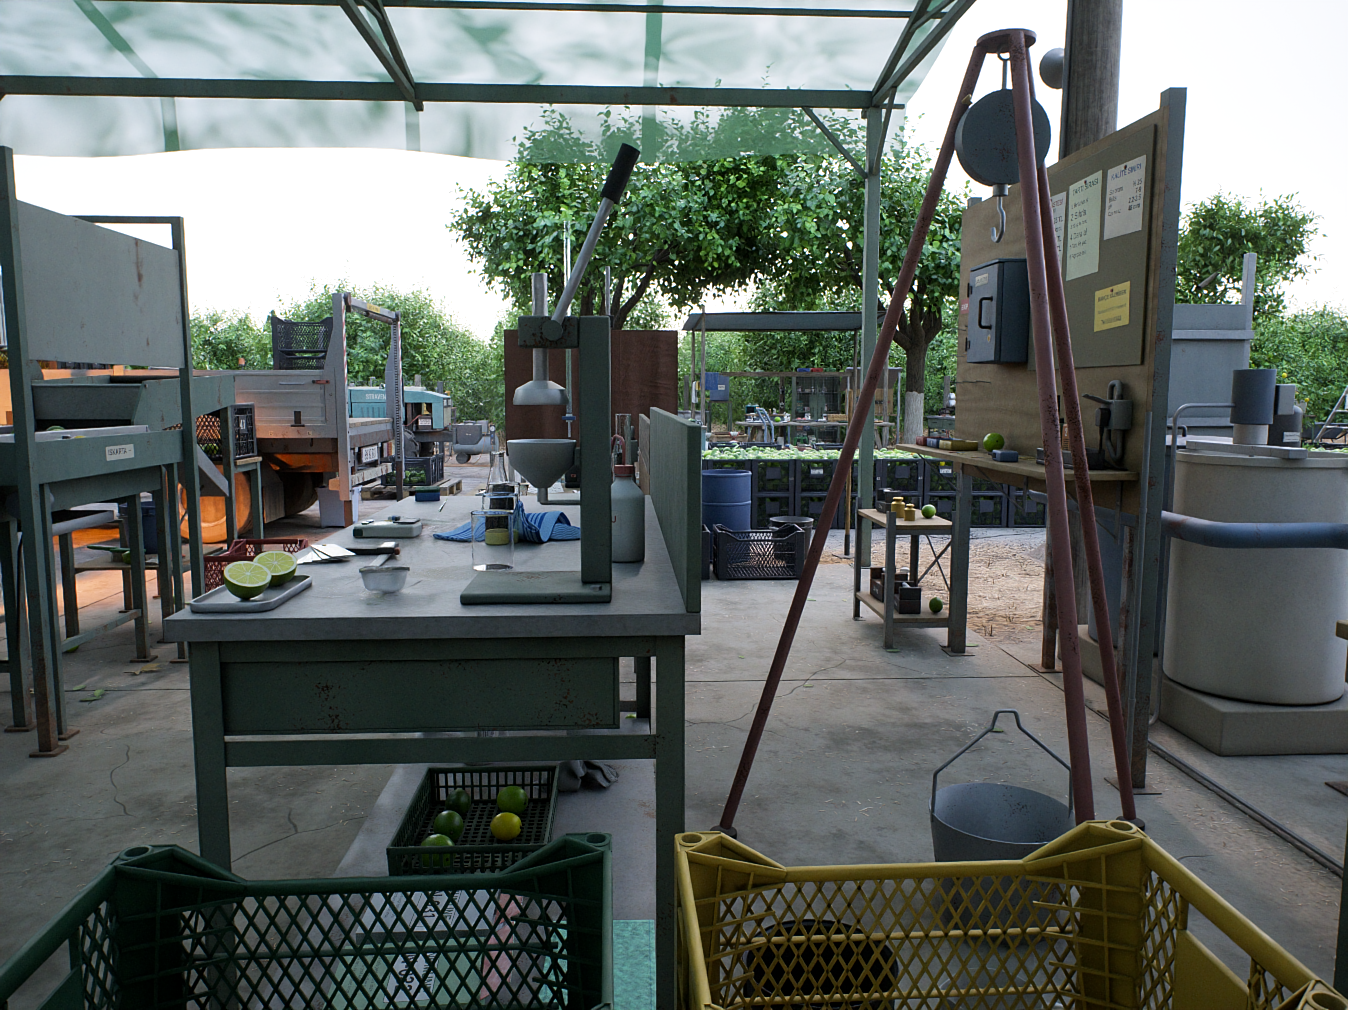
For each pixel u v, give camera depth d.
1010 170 2.027
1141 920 1.092
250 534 7.822
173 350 3.969
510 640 1.315
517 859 1.968
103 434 3.786
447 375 20.823
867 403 2.220
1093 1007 1.137
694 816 2.639
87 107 6.065
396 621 1.279
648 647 1.327
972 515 8.245
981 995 1.138
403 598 1.391
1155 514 2.724
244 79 5.833
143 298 3.720
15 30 5.334
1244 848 2.457
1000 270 3.416
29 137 6.074
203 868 1.066
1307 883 2.282
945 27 4.726
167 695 3.684
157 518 4.397
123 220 3.997
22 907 2.170
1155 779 2.894
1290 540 2.869
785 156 14.785
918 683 3.845
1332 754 3.096
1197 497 3.212
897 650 4.319
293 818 2.624
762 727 2.430
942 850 2.081
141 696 3.672
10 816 2.635
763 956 1.590
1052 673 3.984
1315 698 3.095
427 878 1.085
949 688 3.781
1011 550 7.078
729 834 2.499
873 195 6.099
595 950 1.075
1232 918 0.929
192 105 6.086
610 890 0.970
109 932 1.008
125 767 2.978
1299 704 3.097
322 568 1.626
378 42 4.998
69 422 4.215
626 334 6.241
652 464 2.562
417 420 13.146
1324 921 2.118
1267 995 0.881
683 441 1.338
